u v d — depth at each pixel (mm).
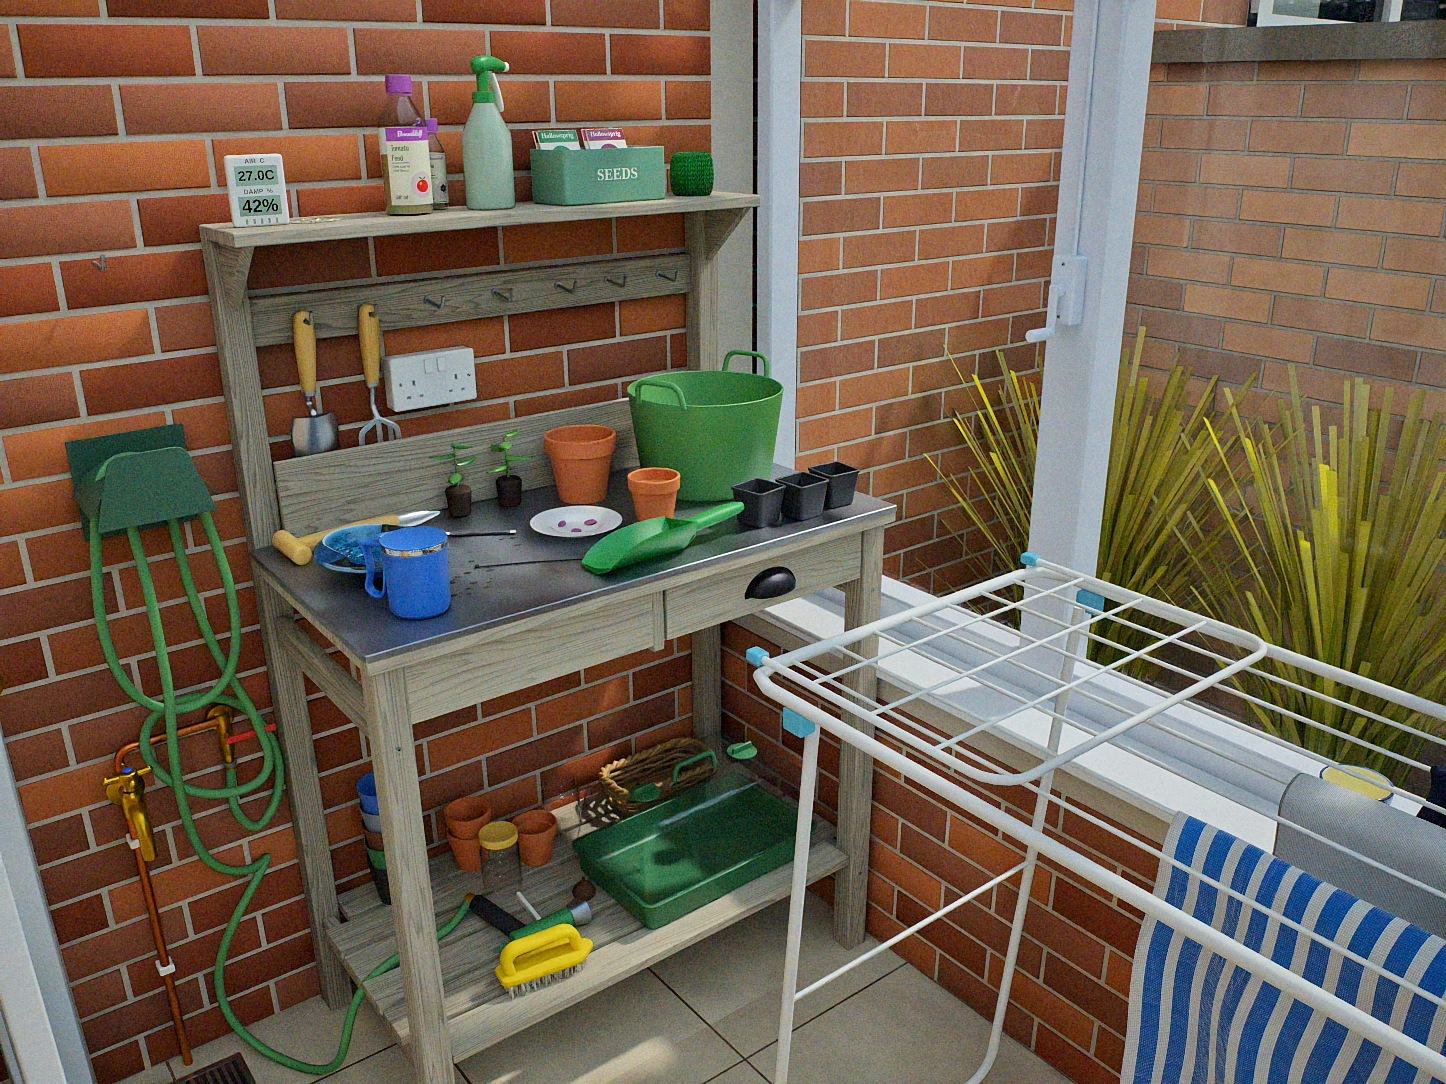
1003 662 2016
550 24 1904
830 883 2367
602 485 1980
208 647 1841
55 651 1701
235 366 1700
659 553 1739
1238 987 1035
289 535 1762
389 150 1688
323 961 2074
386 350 1887
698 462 1949
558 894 2095
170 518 1619
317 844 2002
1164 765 1159
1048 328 1718
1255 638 1386
